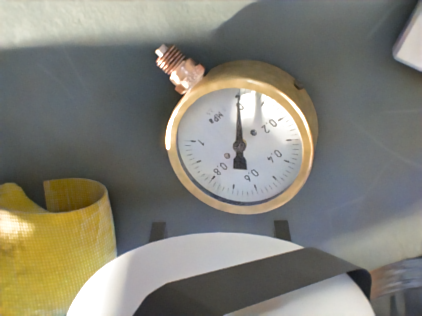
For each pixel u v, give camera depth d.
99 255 0.294
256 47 0.269
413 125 0.267
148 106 0.292
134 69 0.286
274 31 0.264
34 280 0.279
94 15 0.280
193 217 0.312
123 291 0.129
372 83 0.264
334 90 0.269
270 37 0.265
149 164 0.305
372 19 0.253
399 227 0.289
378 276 0.292
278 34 0.264
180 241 0.141
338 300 0.129
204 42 0.273
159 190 0.310
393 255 0.296
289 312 0.119
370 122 0.271
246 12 0.263
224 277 0.112
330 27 0.258
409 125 0.268
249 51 0.270
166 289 0.103
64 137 0.310
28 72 0.299
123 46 0.283
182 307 0.098
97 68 0.290
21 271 0.278
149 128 0.297
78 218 0.279
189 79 0.262
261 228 0.306
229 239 0.140
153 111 0.293
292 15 0.259
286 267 0.124
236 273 0.115
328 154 0.282
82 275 0.288
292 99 0.247
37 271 0.279
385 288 0.279
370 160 0.278
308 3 0.256
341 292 0.133
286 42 0.265
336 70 0.265
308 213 0.297
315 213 0.296
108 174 0.313
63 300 0.286
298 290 0.126
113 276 0.137
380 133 0.272
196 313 0.097
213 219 0.310
